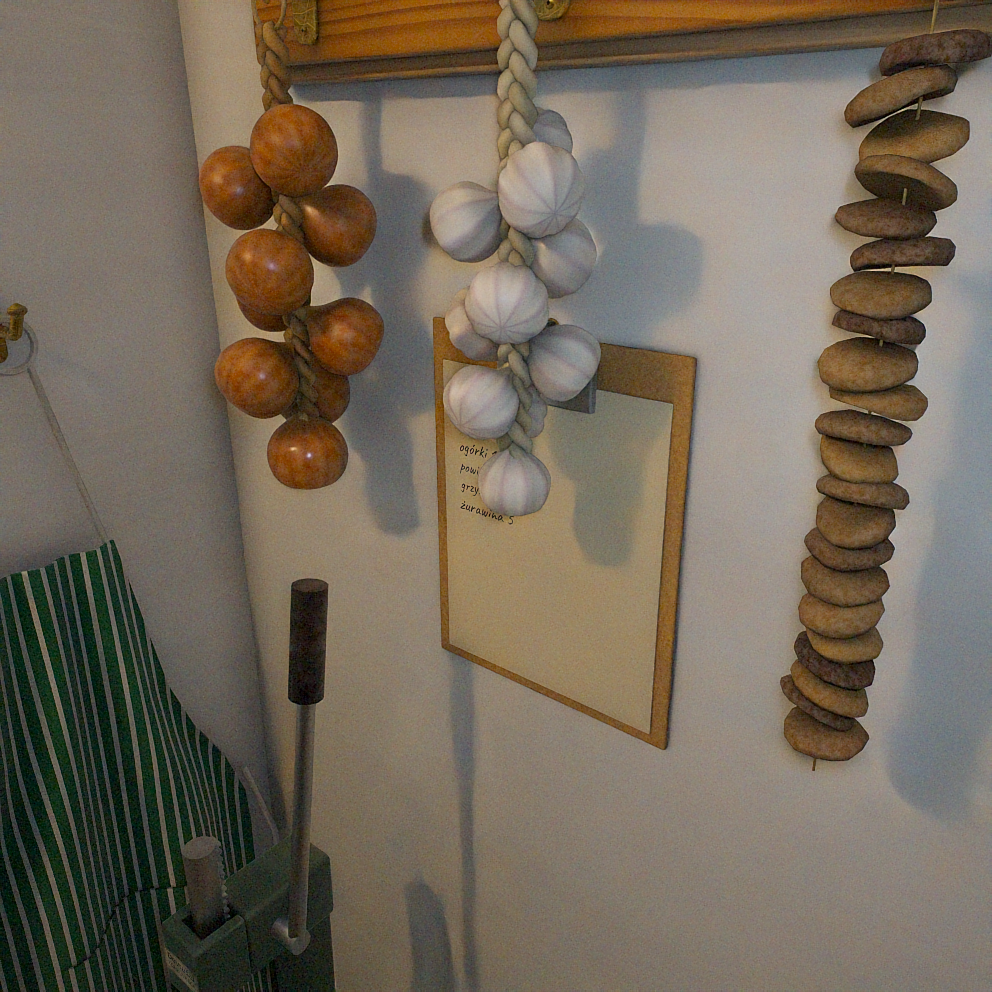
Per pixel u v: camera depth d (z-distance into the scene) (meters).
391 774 0.875
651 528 0.585
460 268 0.637
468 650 0.738
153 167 0.771
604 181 0.545
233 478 0.906
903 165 0.350
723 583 0.570
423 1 0.535
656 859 0.676
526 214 0.455
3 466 0.733
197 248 0.818
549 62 0.513
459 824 0.825
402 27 0.550
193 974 0.669
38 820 0.799
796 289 0.488
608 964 0.745
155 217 0.782
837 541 0.416
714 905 0.651
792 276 0.487
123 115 0.742
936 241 0.362
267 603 0.935
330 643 0.880
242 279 0.580
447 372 0.665
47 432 0.754
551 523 0.640
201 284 0.829
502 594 0.693
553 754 0.717
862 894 0.569
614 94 0.525
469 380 0.497
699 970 0.679
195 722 0.941
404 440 0.727
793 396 0.506
